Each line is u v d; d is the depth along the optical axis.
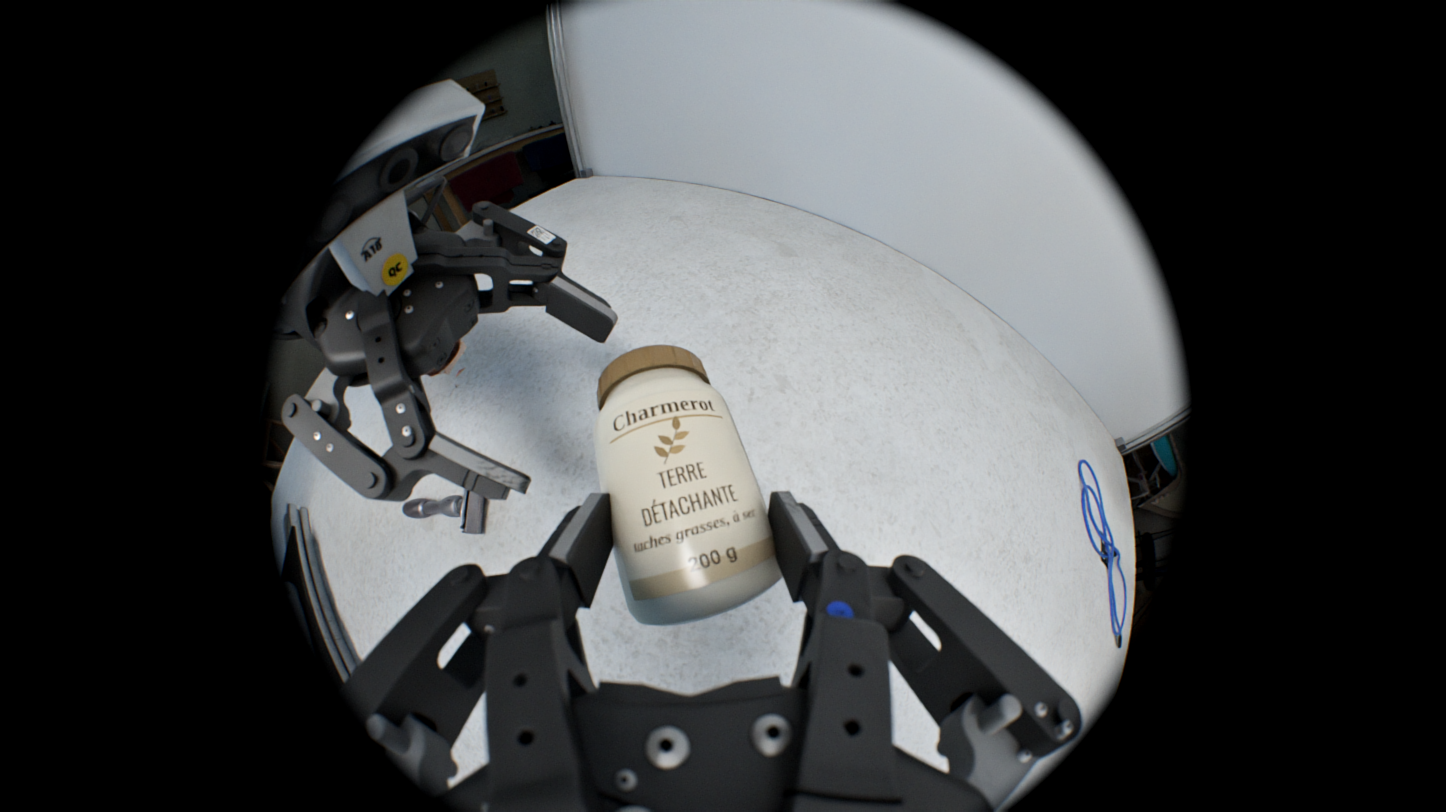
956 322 0.331
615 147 0.456
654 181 0.503
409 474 0.054
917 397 0.250
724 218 0.396
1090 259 0.160
